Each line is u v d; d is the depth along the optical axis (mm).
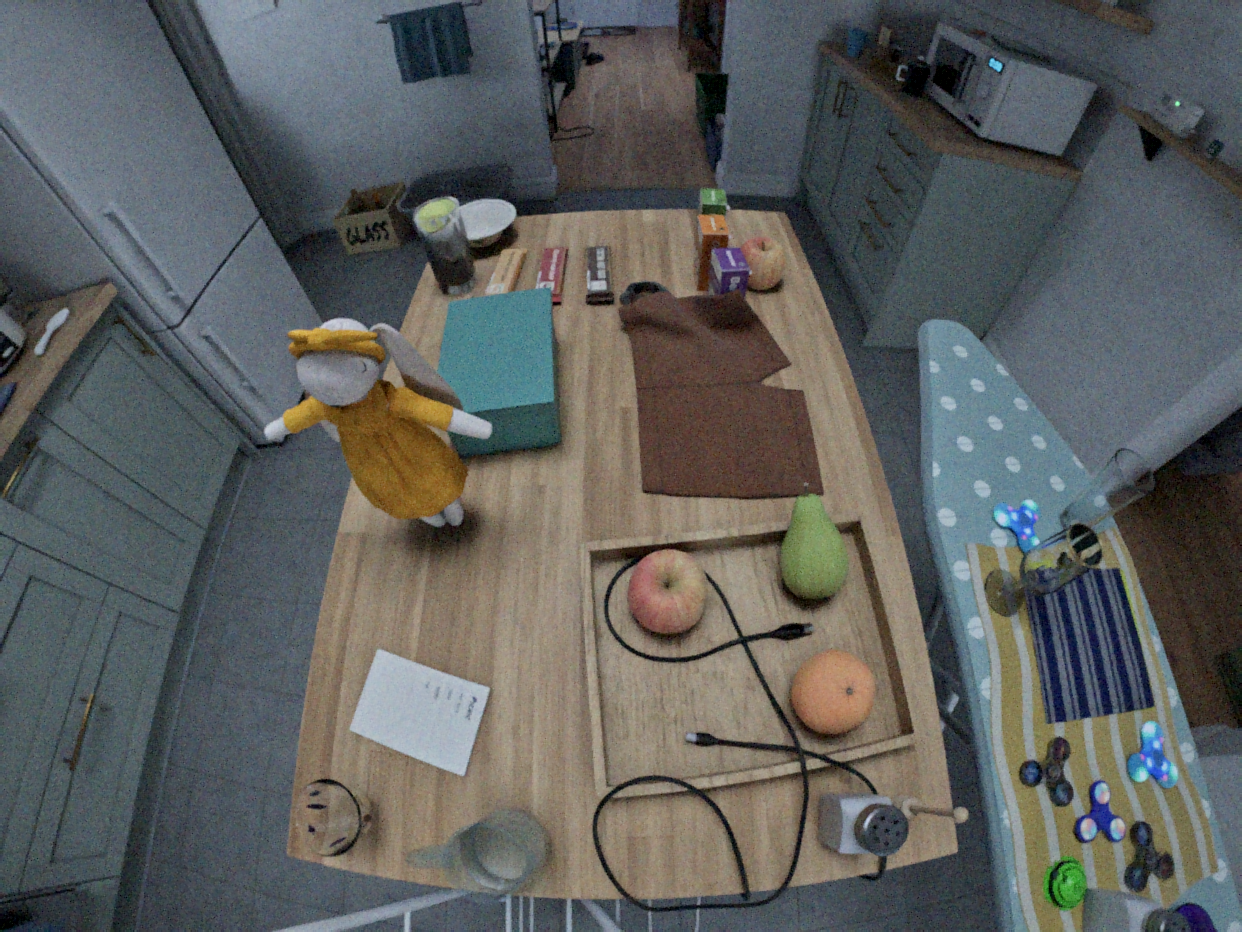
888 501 541
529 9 1708
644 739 413
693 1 3355
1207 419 997
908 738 373
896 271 1574
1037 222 1325
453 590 497
